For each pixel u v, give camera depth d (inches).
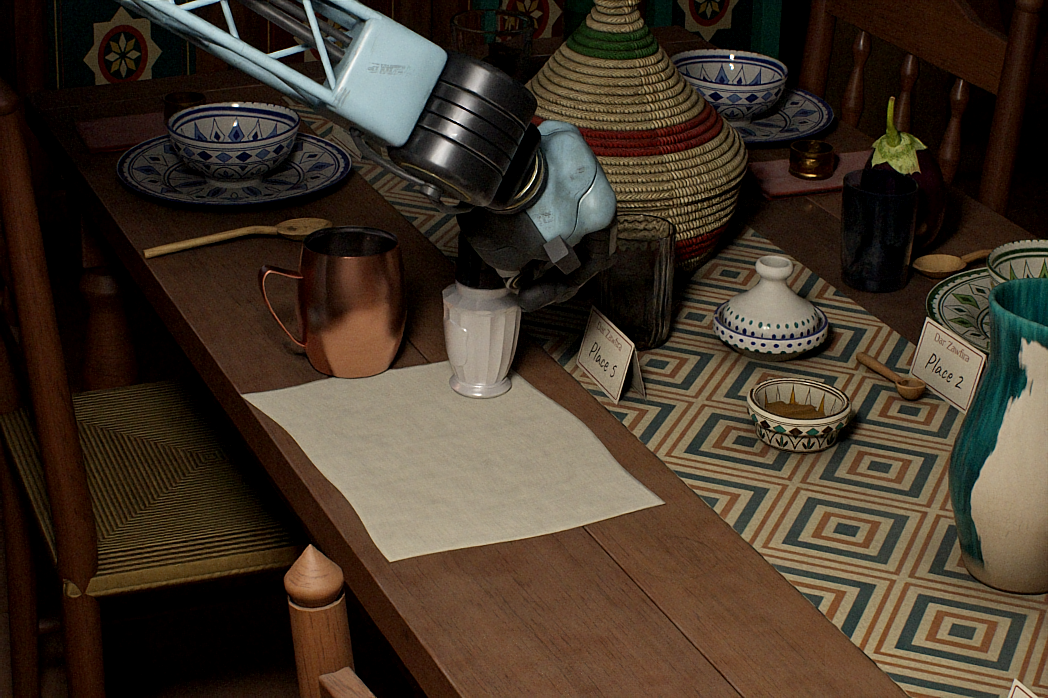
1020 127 95.16
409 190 89.31
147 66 155.85
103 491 90.52
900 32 101.44
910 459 68.92
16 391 96.80
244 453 94.34
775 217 88.08
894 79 179.60
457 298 71.01
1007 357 59.30
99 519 88.28
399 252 72.63
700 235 80.89
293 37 159.68
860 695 56.74
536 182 63.19
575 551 63.22
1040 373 58.83
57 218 156.86
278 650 113.40
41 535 88.25
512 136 59.92
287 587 47.50
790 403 71.06
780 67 97.99
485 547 63.28
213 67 157.69
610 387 72.38
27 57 151.64
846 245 82.44
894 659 58.21
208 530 87.73
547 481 67.02
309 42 59.53
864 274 82.93
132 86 101.04
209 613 116.45
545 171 63.63
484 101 59.28
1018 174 183.79
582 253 68.23
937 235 86.86
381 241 74.04
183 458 93.73
